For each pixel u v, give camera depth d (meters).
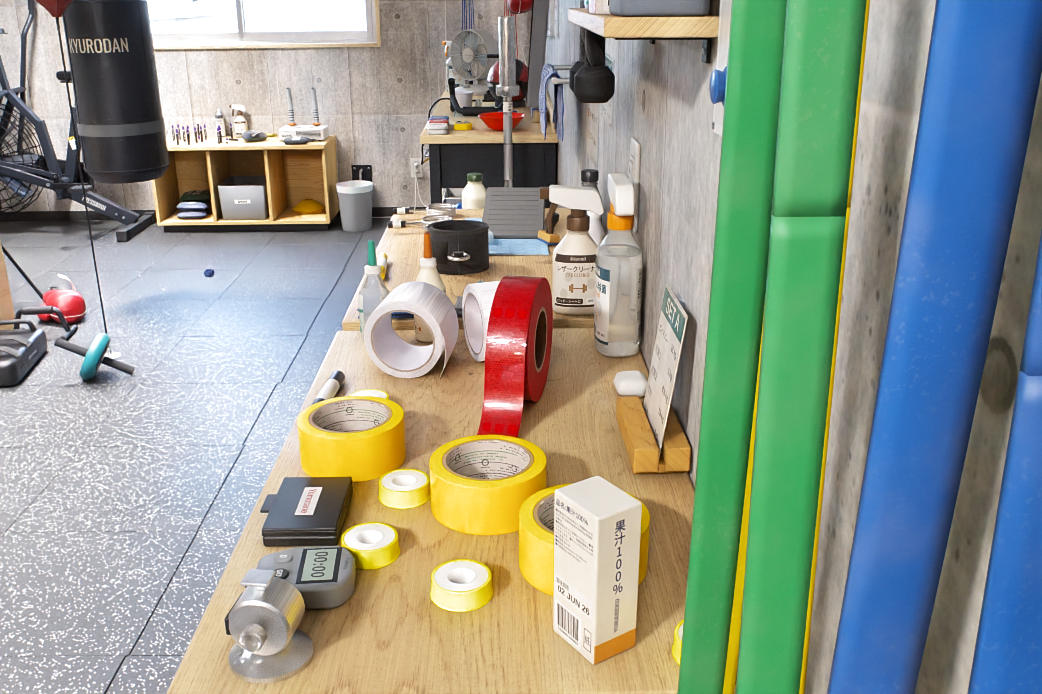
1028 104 0.277
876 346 0.474
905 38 0.434
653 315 1.183
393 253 1.762
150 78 3.997
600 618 0.672
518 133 3.154
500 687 0.664
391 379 1.192
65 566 2.324
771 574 0.333
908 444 0.320
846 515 0.518
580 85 1.256
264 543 0.831
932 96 0.276
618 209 1.189
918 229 0.291
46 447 2.937
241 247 5.227
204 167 5.783
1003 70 0.273
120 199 5.847
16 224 5.799
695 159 0.914
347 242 5.314
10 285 4.579
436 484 0.860
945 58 0.272
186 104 5.659
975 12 0.267
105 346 3.409
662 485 0.933
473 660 0.691
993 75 0.274
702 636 0.469
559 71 3.027
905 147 0.436
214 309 4.209
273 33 5.612
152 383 3.416
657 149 1.137
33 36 5.510
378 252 1.770
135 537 2.449
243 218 5.540
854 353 0.504
